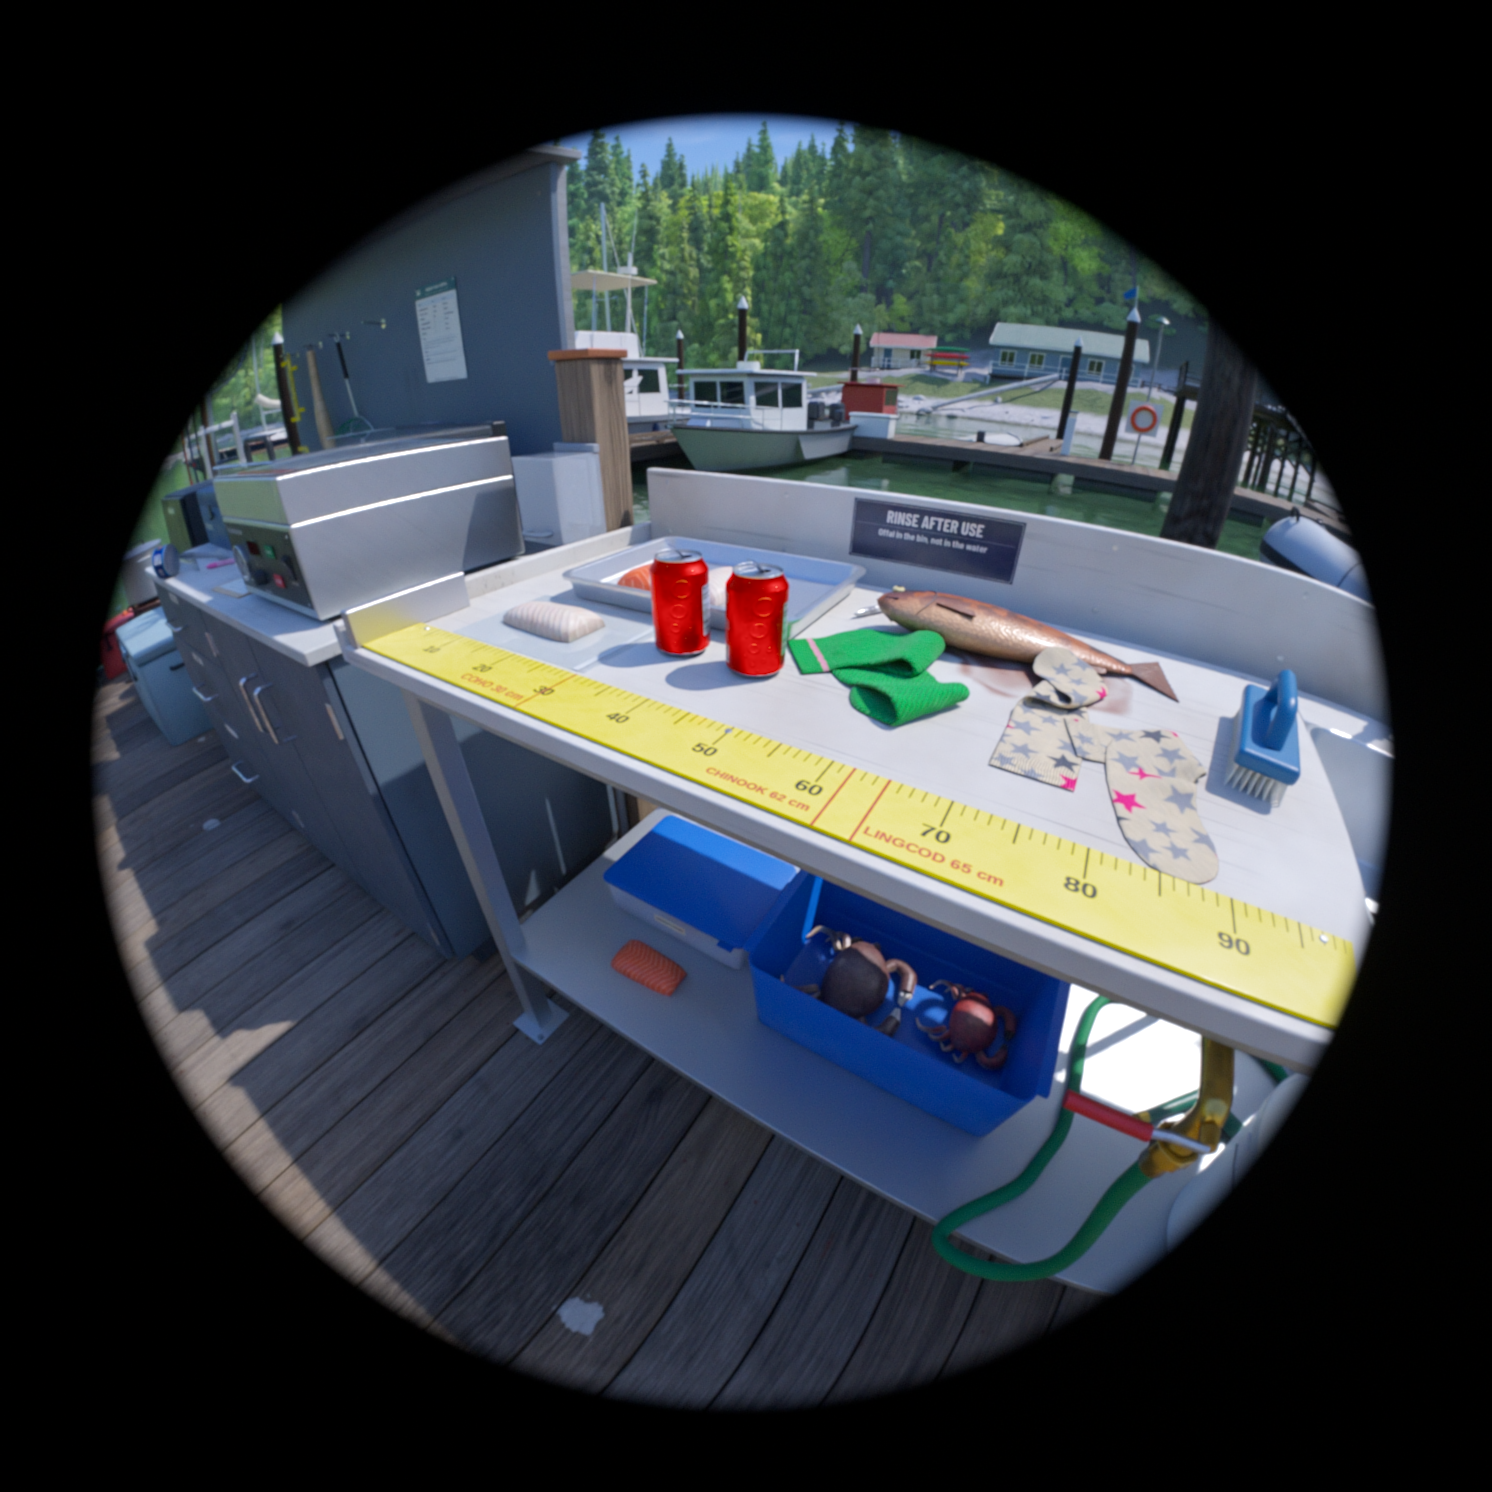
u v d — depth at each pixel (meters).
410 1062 1.114
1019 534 0.761
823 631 0.716
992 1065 0.843
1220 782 0.458
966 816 0.414
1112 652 0.684
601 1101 1.073
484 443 0.965
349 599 0.858
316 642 0.791
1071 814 0.422
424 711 0.734
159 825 1.683
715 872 1.089
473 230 0.914
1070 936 0.328
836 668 0.613
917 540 0.841
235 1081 1.025
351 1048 1.128
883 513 0.848
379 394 1.287
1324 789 0.449
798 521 0.928
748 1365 0.717
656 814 1.367
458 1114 1.034
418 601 0.716
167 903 1.408
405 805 1.005
